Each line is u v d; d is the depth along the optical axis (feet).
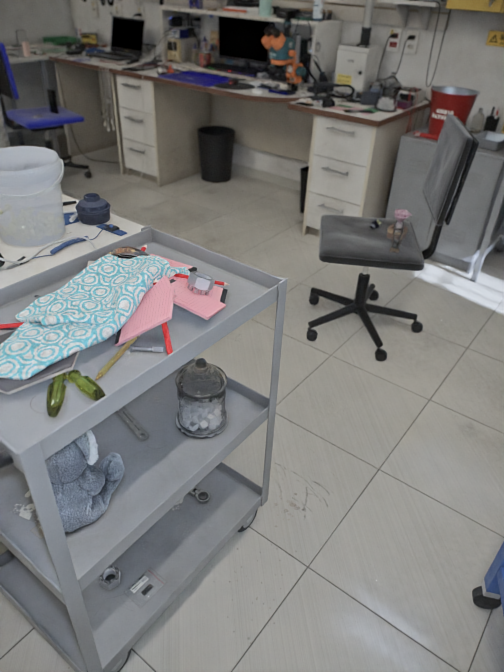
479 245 9.503
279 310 3.652
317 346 7.692
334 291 9.033
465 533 5.209
